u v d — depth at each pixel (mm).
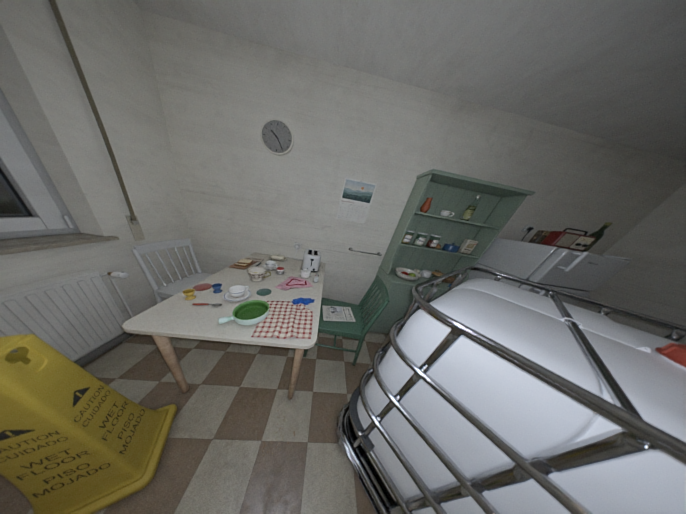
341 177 1313
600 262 1055
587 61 757
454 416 392
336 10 738
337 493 682
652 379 315
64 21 677
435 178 1214
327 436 849
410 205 1324
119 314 1020
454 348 387
